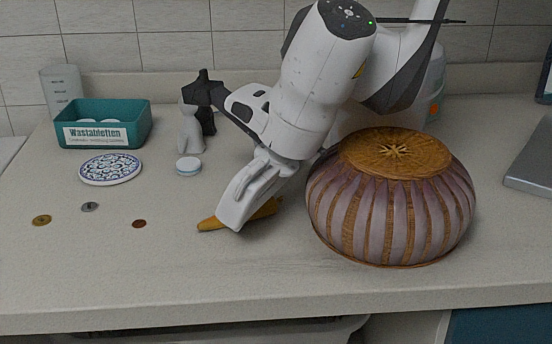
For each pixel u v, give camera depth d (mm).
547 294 639
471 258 663
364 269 643
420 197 606
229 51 1068
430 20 601
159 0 1004
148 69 1074
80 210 756
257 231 711
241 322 1198
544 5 1071
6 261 657
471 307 640
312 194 666
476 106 1090
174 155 902
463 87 1140
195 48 1059
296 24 601
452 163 654
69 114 962
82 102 986
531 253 671
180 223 727
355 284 620
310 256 665
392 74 612
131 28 1028
